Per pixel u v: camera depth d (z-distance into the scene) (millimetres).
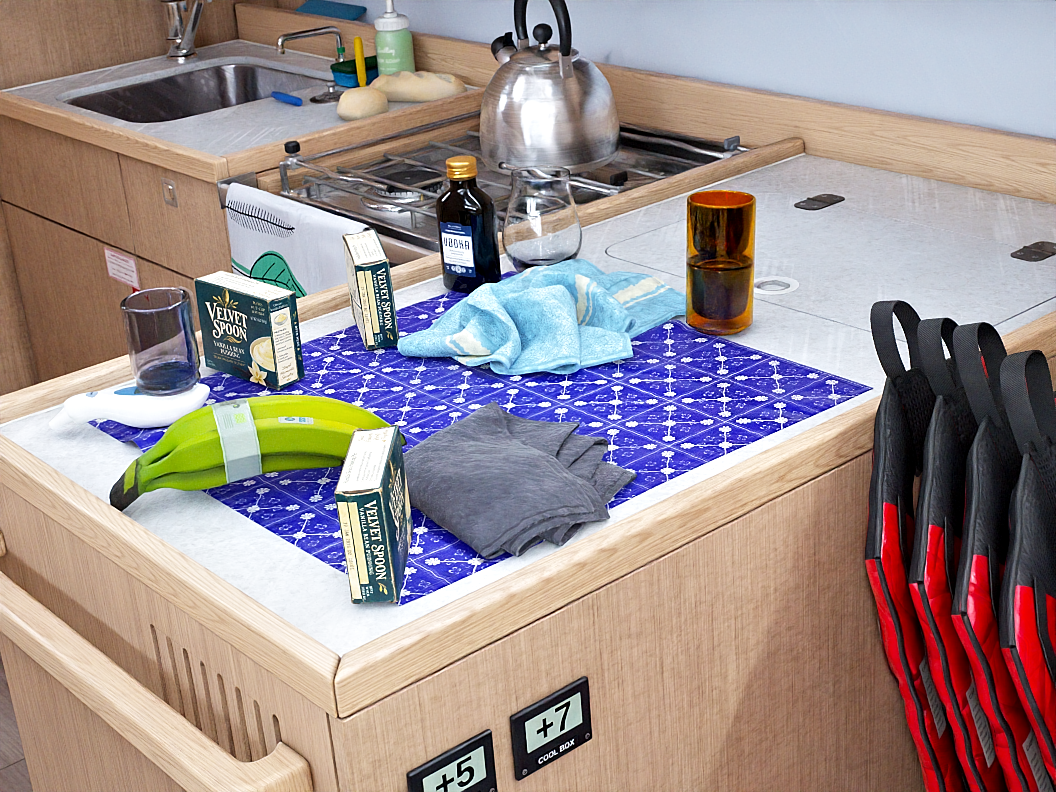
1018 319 1565
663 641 1249
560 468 1284
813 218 1892
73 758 1519
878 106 2157
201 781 1107
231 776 1101
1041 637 1110
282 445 1302
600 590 1188
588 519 1236
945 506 1205
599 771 1240
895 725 1496
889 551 1183
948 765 1248
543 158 2154
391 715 1085
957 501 1234
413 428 1434
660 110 2323
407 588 1179
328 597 1178
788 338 1563
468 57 2621
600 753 1235
